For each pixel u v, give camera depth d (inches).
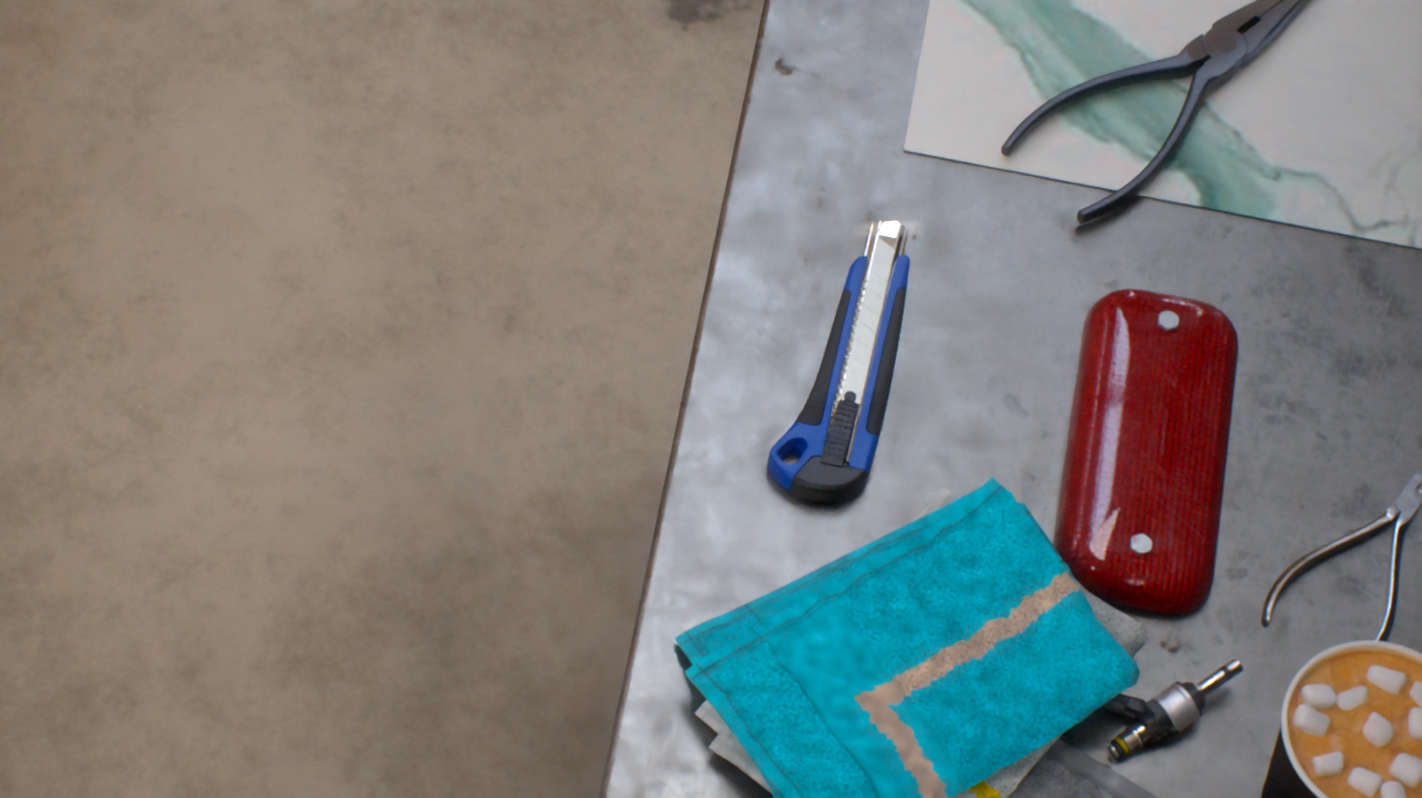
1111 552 63.12
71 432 102.29
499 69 110.37
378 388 103.92
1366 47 70.74
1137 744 61.81
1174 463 64.21
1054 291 67.10
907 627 61.59
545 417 103.87
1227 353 65.61
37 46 109.38
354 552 100.99
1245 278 67.62
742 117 68.68
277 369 103.98
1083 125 69.14
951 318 66.58
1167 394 64.98
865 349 65.54
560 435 103.59
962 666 61.28
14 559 99.98
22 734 97.17
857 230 67.46
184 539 100.76
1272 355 66.74
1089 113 69.30
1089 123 69.18
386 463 102.61
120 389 103.18
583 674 99.55
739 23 112.10
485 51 110.69
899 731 60.36
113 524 100.82
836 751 60.08
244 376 103.76
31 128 107.75
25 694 97.81
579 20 111.64
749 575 63.33
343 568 100.69
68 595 99.52
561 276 106.51
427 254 106.53
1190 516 63.65
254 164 107.73
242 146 108.04
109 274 105.23
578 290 106.30
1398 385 66.62
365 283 105.81
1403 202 68.80
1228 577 64.12
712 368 65.56
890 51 69.78
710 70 111.03
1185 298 66.27
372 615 99.98
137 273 105.33
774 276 66.75
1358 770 57.71
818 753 60.08
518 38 111.07
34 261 105.25
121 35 109.86
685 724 61.67
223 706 98.11
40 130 107.74
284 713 98.15
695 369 65.52
